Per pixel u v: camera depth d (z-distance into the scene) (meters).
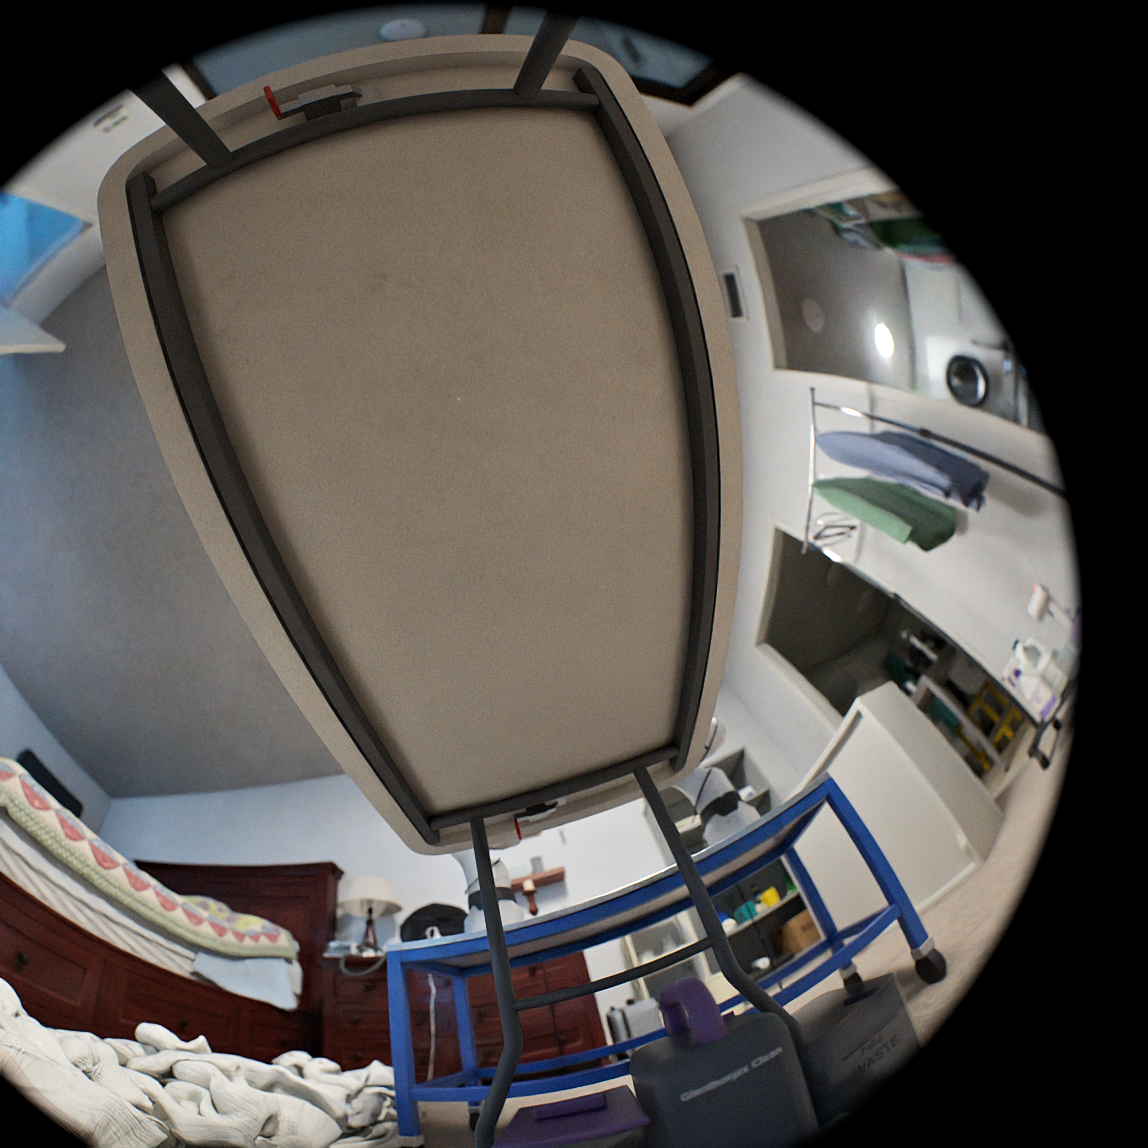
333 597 0.416
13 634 2.049
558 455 0.356
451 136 0.155
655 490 0.381
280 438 0.320
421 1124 0.442
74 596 2.009
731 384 0.293
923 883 0.352
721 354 0.275
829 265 1.011
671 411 0.332
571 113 0.127
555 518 0.392
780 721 2.114
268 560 0.357
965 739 0.899
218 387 0.282
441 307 0.271
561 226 0.223
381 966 1.297
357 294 0.255
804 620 2.828
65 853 0.660
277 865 2.248
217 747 2.893
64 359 1.159
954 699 1.791
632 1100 0.118
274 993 1.199
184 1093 0.163
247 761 3.005
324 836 2.645
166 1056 0.219
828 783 0.490
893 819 0.563
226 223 0.184
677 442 0.351
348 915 2.065
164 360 0.237
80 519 1.744
